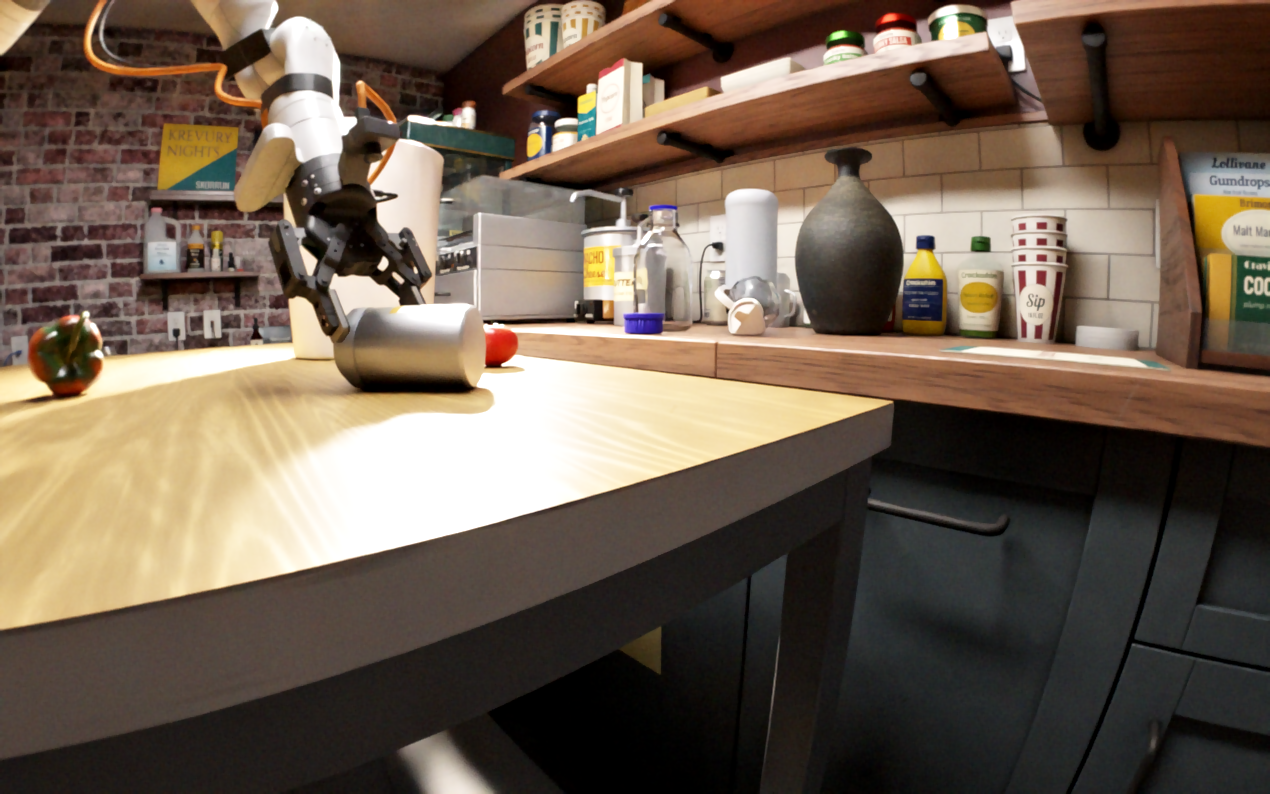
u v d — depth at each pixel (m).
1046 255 0.703
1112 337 0.640
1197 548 0.278
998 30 0.775
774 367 0.508
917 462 0.439
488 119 2.056
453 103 2.289
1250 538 0.254
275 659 0.107
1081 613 0.341
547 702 0.967
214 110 1.642
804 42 1.068
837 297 0.734
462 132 1.514
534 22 1.420
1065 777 0.339
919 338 0.733
